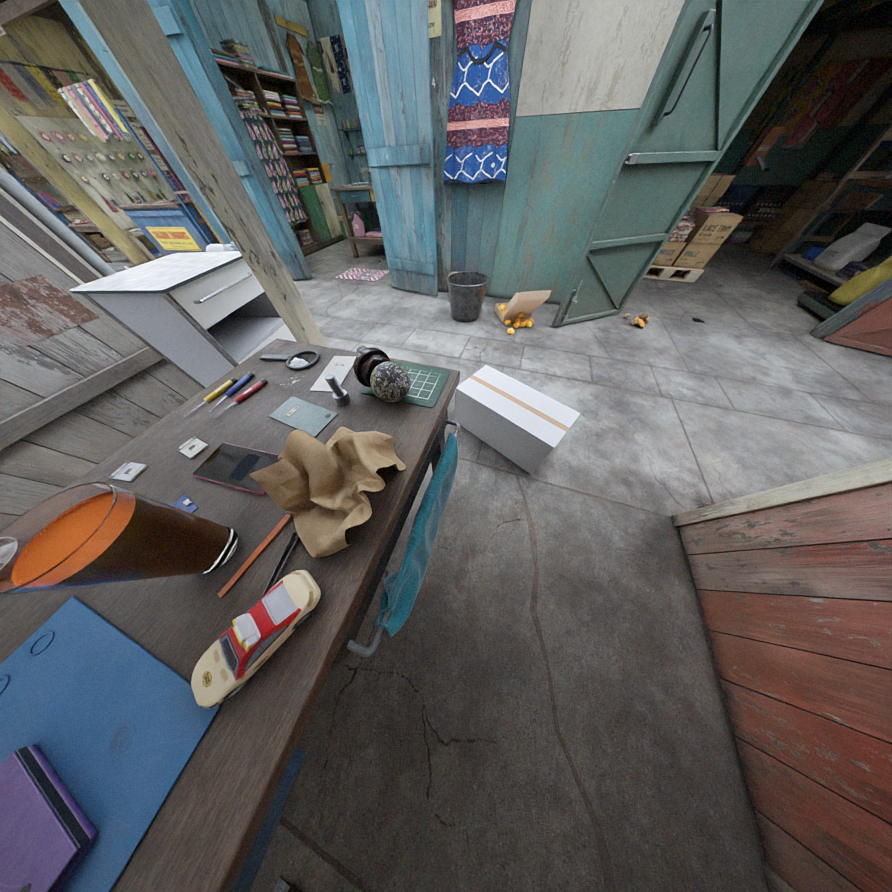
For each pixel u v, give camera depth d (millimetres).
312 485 278
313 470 276
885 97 2580
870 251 2180
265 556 272
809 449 1199
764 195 3227
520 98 1441
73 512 179
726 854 517
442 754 629
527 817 561
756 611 650
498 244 2133
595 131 1448
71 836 149
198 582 256
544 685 707
